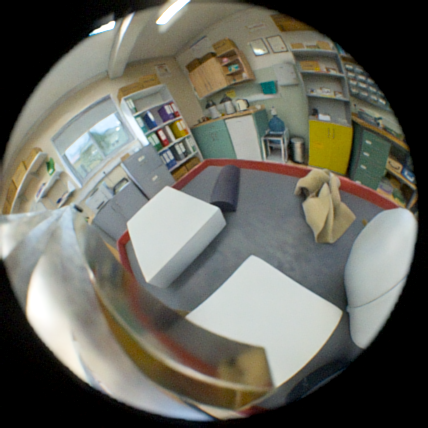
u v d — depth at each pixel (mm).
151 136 1460
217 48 608
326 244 126
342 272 83
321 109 709
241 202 269
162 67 1095
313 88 535
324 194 134
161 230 230
